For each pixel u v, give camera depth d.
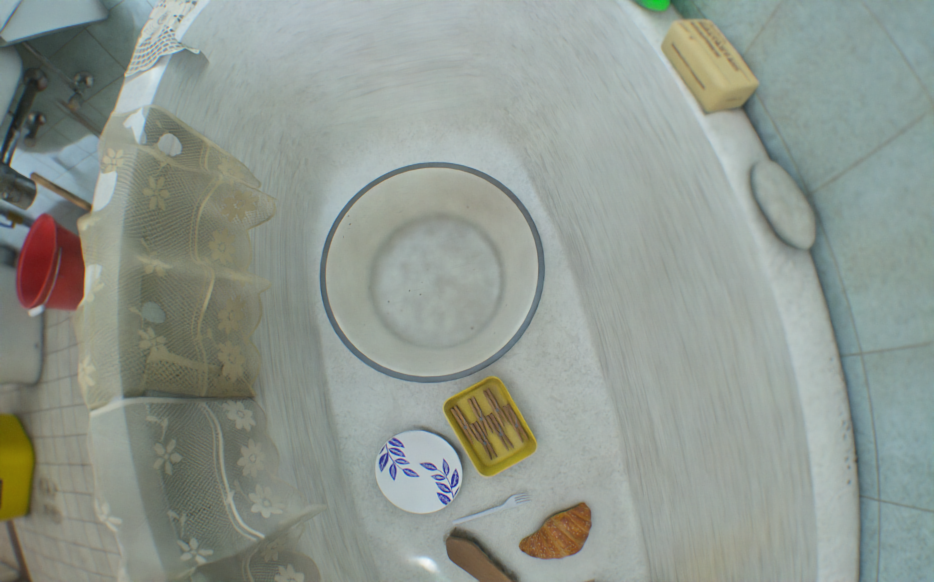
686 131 0.337
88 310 0.258
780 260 0.276
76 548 0.609
